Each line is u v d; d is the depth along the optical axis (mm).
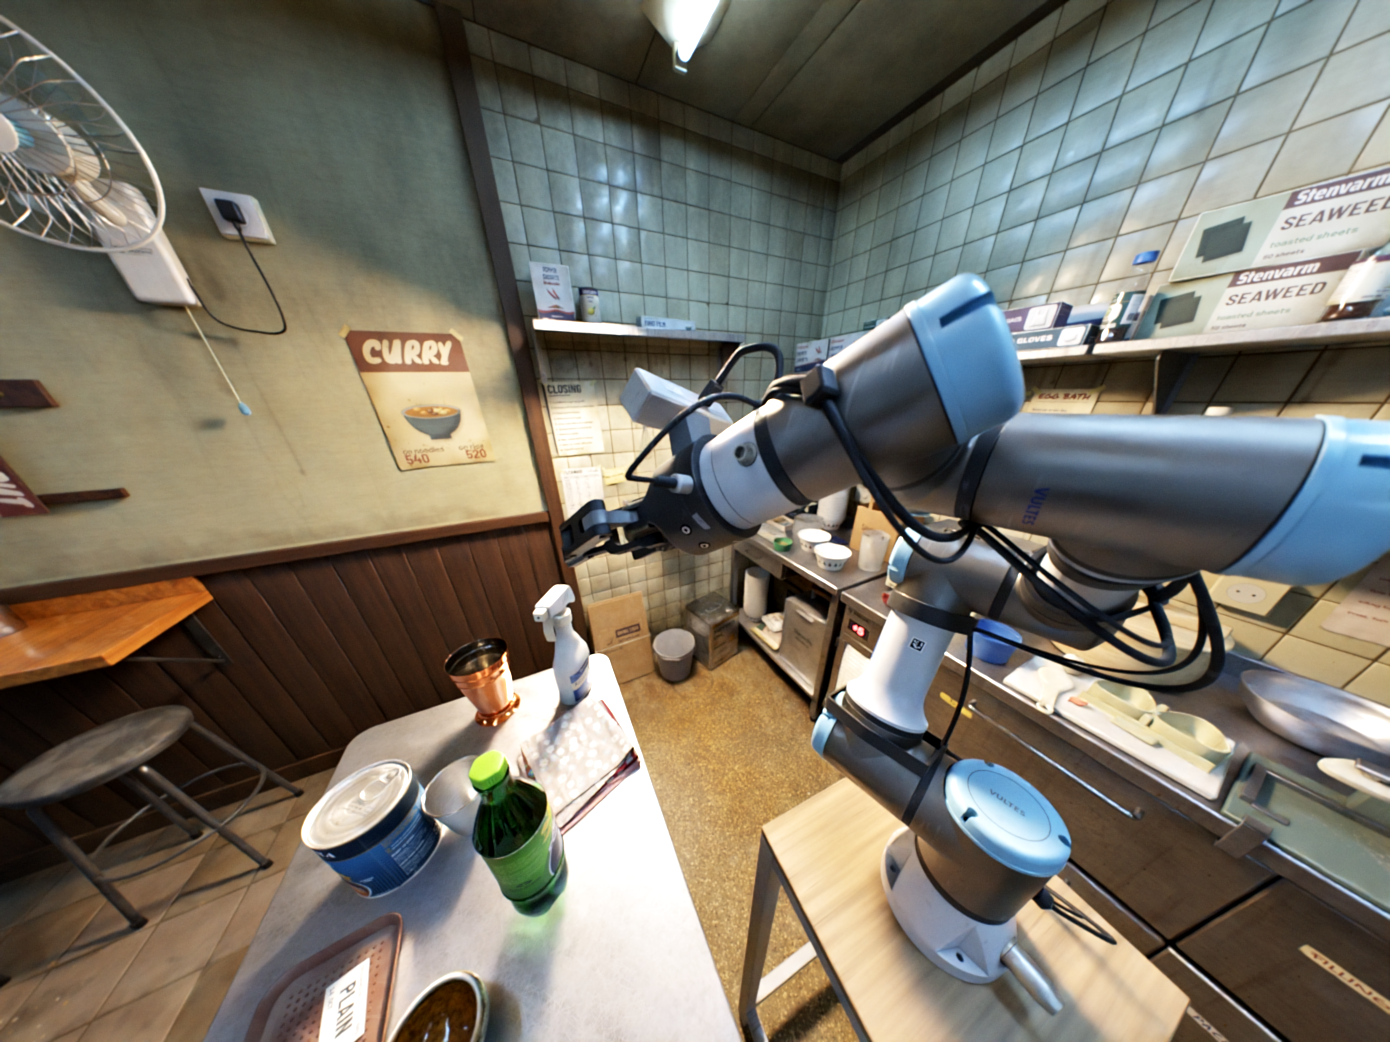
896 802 349
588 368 1317
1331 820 547
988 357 112
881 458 147
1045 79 919
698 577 1991
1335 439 110
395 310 1024
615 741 517
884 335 133
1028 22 913
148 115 743
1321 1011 533
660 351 1413
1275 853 524
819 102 1150
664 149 1167
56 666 772
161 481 946
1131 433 141
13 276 743
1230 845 557
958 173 1122
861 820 469
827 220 1522
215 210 805
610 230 1184
